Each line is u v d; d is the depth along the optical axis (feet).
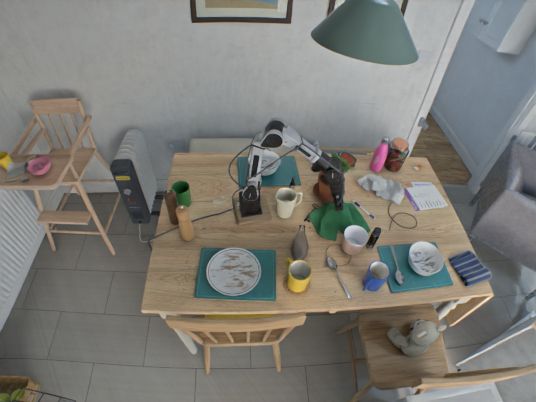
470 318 6.000
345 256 4.001
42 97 5.510
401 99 6.162
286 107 6.256
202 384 5.002
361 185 4.877
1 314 4.830
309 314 5.994
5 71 5.018
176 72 5.485
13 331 5.196
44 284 5.908
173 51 5.157
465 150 9.415
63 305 5.662
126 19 4.605
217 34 4.992
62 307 5.632
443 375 3.901
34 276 6.007
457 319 4.469
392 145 4.856
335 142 7.019
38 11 4.336
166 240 3.994
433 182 5.058
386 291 3.695
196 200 4.471
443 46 5.218
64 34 4.649
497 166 6.558
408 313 4.532
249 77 5.691
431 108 11.290
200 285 3.596
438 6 4.649
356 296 3.638
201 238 4.052
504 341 4.365
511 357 4.129
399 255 4.027
